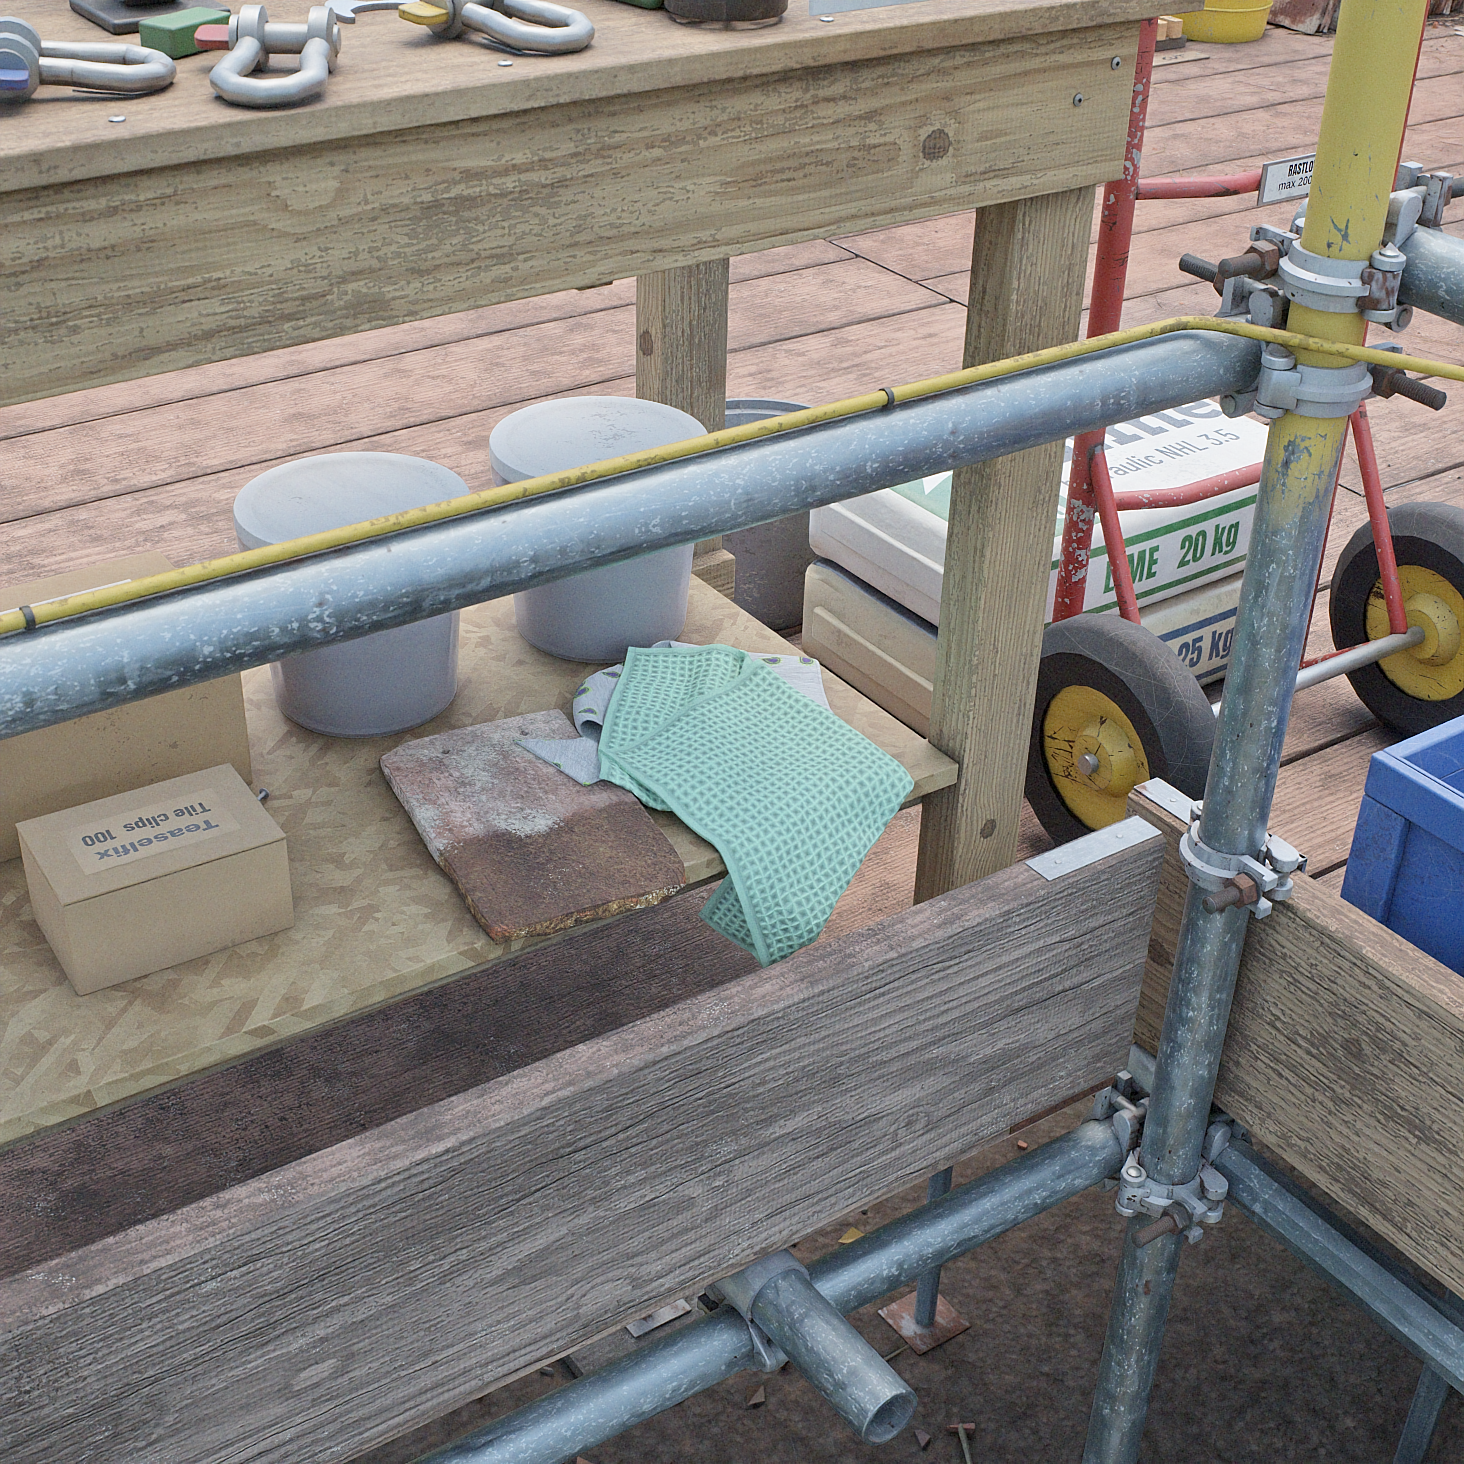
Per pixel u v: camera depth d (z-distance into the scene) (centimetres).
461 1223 125.6
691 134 116.2
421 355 285.9
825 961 137.3
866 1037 140.7
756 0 115.9
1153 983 167.0
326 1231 119.2
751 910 150.0
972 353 144.6
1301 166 170.4
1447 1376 152.4
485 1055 162.5
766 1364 150.3
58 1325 110.7
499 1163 125.1
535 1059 162.2
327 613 100.8
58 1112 125.0
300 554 100.7
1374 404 280.3
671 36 115.0
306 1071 160.2
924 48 120.9
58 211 97.6
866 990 138.3
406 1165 120.6
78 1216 146.4
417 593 103.3
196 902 134.4
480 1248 127.7
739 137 118.2
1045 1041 153.8
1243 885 146.6
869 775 155.1
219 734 150.6
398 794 152.1
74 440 259.1
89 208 98.4
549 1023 165.9
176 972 135.2
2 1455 112.6
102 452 256.2
